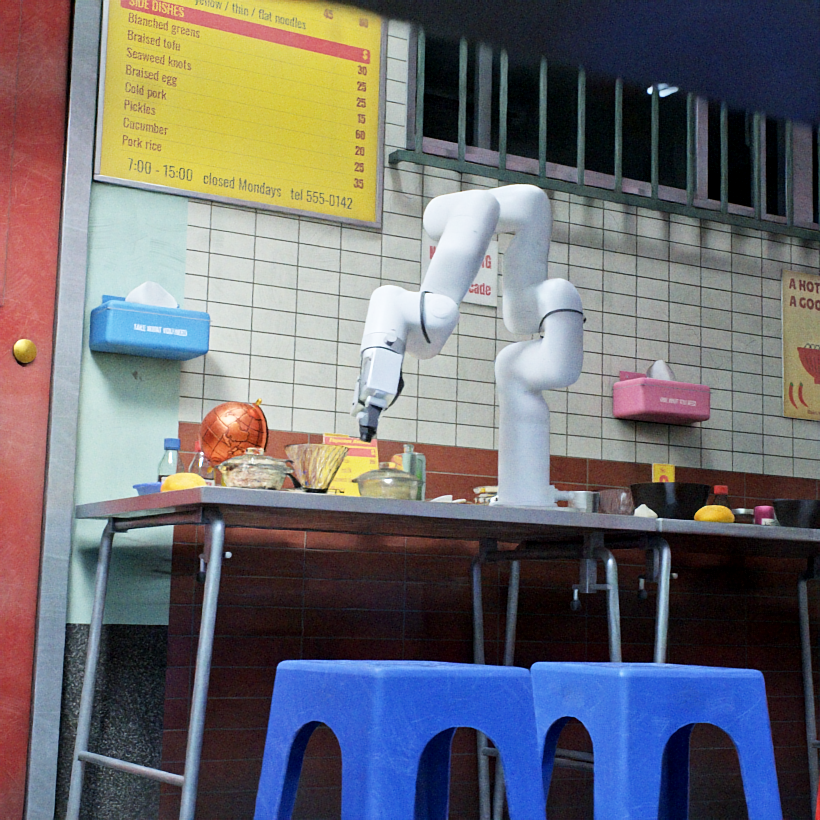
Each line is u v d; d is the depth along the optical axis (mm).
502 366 2862
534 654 3416
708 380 3762
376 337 2573
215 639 3041
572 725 3446
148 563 2989
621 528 2780
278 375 3175
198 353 2974
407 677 2061
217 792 3008
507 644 3294
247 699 3061
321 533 3184
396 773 2022
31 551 2842
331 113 3303
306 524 2957
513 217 2838
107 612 2937
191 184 3119
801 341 3927
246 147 3191
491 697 2135
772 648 3768
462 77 3448
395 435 3299
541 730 2455
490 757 3329
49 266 2919
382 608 3237
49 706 2812
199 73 3156
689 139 3771
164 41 3124
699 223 3803
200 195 3120
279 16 3265
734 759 3669
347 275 3284
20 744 2793
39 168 2931
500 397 2863
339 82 3321
